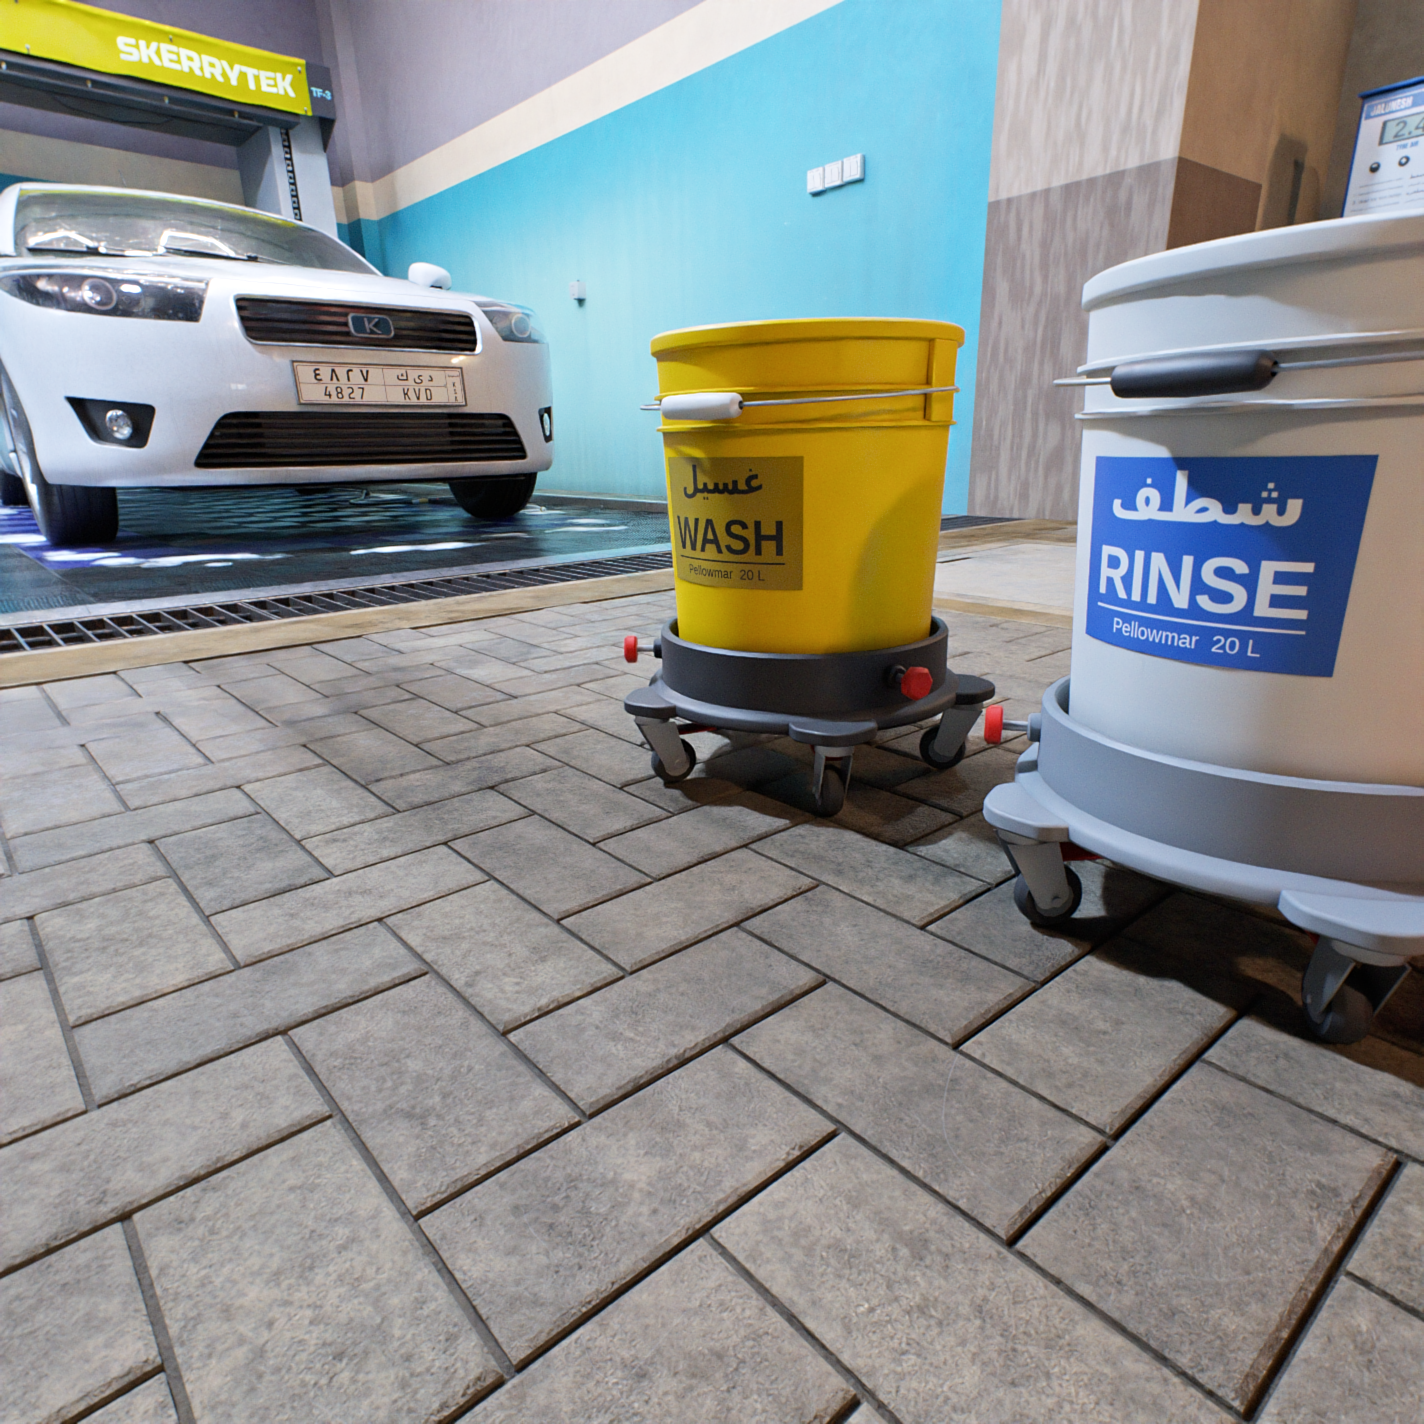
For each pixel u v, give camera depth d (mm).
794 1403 360
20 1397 374
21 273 2731
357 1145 502
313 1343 389
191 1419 369
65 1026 613
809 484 822
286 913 737
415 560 2738
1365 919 504
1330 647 519
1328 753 538
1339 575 507
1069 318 3517
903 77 3946
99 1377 380
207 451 2778
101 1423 363
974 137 3658
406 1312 401
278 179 6626
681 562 928
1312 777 545
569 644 1672
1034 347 3642
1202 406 521
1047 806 655
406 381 2973
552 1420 357
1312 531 506
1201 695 565
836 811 884
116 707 1327
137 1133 509
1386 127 3389
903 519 860
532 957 664
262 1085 542
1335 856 536
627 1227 439
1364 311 468
